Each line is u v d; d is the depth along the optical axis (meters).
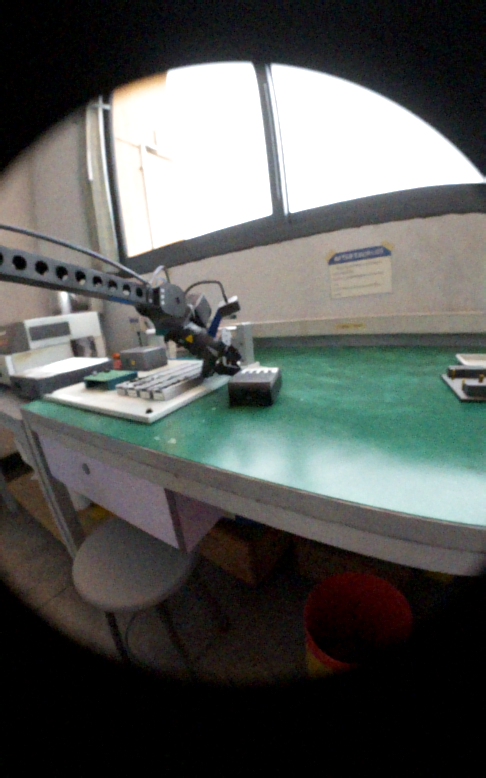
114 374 0.677
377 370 0.607
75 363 0.936
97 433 0.435
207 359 0.560
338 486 0.251
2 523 1.242
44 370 0.870
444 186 0.706
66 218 1.605
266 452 0.325
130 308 1.494
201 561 1.011
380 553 0.227
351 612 0.629
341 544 0.246
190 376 0.597
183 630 0.750
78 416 0.521
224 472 0.299
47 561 1.020
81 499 1.076
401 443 0.307
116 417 0.495
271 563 0.930
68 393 0.652
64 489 0.706
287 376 0.640
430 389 0.457
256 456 0.319
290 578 0.901
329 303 0.945
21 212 1.741
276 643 0.689
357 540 0.236
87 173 1.255
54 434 0.544
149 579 0.478
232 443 0.356
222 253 1.107
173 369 0.692
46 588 0.885
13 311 1.784
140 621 0.780
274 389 0.489
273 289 1.038
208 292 1.196
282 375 0.653
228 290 1.141
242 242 1.052
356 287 0.884
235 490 0.298
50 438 0.565
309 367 0.700
